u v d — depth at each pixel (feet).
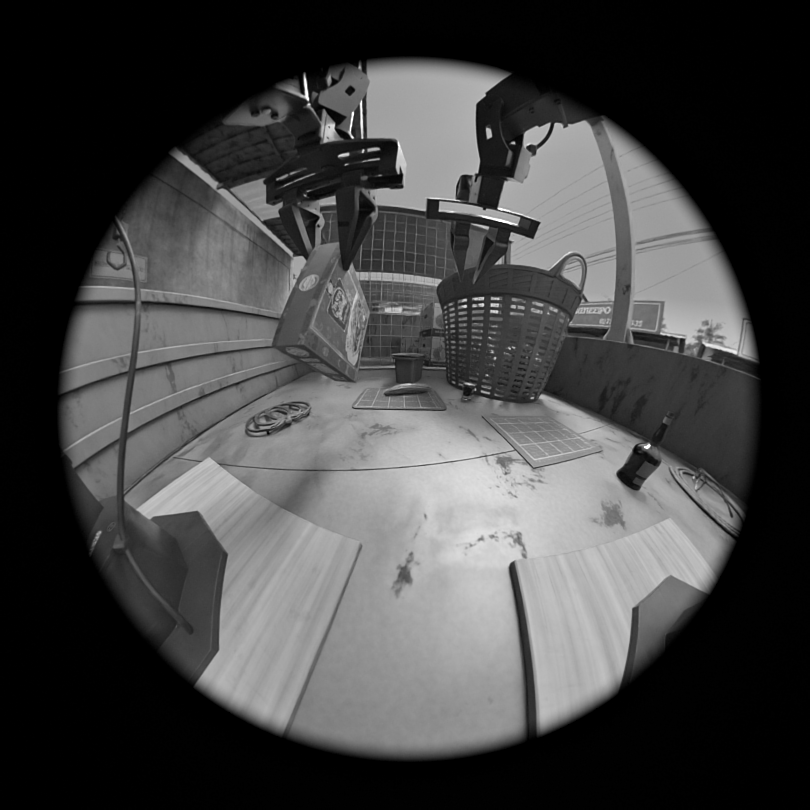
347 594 0.265
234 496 0.413
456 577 0.323
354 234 0.342
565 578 0.220
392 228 2.701
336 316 0.451
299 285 0.340
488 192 0.265
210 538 0.222
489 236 0.450
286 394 1.781
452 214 0.359
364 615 0.222
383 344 6.530
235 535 0.287
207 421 0.837
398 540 0.438
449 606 0.249
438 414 1.409
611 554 0.212
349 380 0.702
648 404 0.875
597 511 0.411
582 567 0.226
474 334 1.723
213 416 0.906
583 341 1.744
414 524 0.497
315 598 0.218
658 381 0.727
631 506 0.351
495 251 0.453
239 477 0.545
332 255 0.349
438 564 0.363
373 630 0.190
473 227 2.395
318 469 0.709
